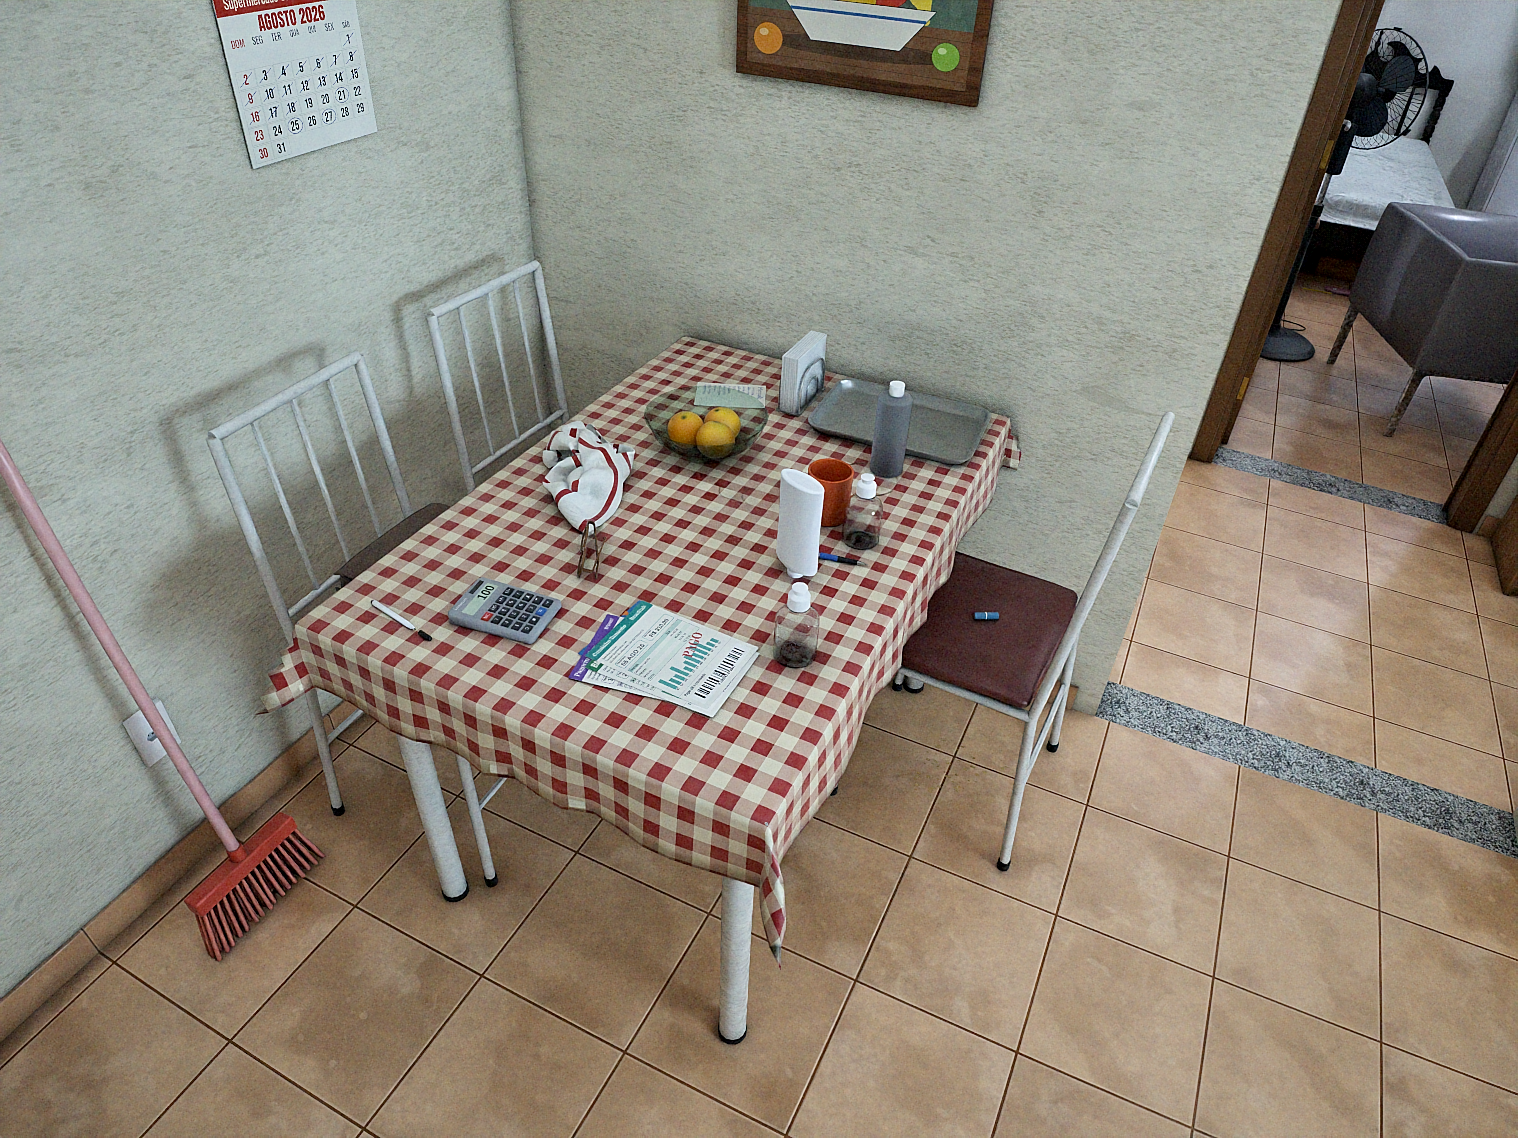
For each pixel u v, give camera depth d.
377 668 1.394
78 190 1.372
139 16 1.370
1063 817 2.168
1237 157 1.622
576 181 2.231
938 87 1.757
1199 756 2.330
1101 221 1.779
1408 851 2.121
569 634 1.449
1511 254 3.723
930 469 1.868
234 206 1.616
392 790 2.146
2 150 1.261
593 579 1.555
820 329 2.167
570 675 1.375
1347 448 3.599
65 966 1.731
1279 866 2.080
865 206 1.964
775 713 1.339
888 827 2.128
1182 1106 1.664
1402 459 3.555
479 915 1.911
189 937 1.834
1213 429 3.378
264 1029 1.701
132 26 1.366
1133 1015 1.798
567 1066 1.682
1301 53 1.499
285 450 1.881
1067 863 2.070
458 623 1.448
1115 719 2.419
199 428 1.688
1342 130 3.758
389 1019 1.731
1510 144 5.339
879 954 1.883
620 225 2.245
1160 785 2.253
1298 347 4.244
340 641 1.415
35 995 1.686
